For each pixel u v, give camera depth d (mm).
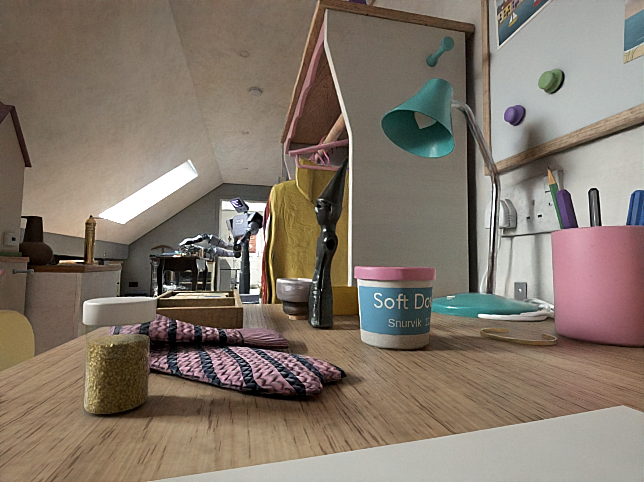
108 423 142
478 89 682
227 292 520
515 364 235
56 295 1695
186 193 5962
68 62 2050
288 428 140
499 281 612
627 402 171
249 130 4176
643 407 165
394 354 257
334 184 362
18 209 1609
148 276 6552
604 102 427
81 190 3513
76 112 2467
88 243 2007
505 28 597
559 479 106
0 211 1493
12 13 1612
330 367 199
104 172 3489
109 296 2083
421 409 160
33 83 2023
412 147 557
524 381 200
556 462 115
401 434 136
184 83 3007
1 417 146
